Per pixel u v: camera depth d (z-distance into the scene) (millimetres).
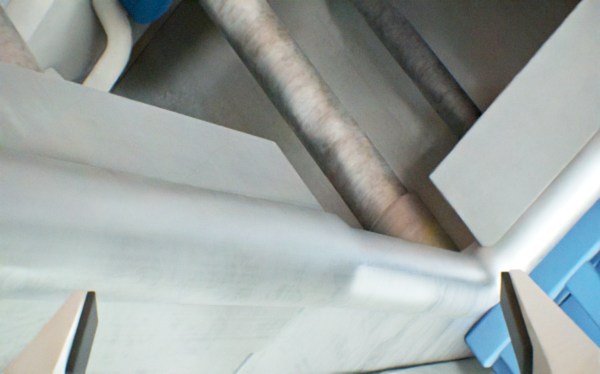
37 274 377
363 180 889
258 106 1698
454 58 1582
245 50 939
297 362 678
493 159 794
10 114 402
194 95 1743
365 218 889
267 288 518
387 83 1619
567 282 878
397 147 1607
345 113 913
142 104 505
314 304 581
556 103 779
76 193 391
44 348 258
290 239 526
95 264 400
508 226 787
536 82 786
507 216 788
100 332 468
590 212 872
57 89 447
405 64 1497
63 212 381
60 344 259
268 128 1689
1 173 359
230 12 944
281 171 590
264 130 1692
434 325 827
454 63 1582
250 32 936
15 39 612
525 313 264
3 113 399
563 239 879
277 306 580
